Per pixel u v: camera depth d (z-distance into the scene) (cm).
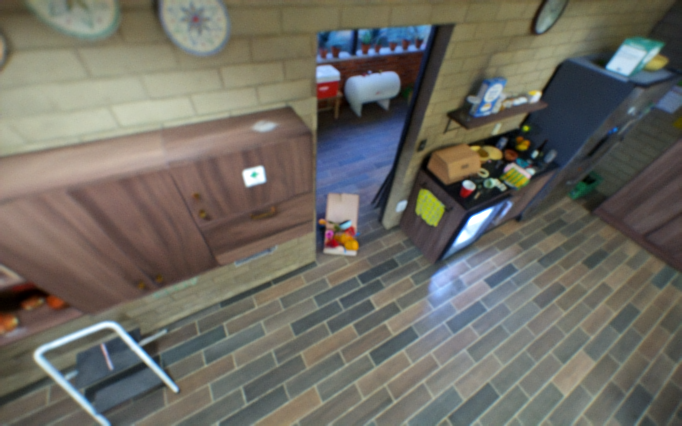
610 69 237.3
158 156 109.4
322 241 301.3
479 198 235.9
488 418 205.2
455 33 171.0
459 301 267.6
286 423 192.4
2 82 89.3
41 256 105.1
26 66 89.6
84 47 93.6
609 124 240.6
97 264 120.1
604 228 356.4
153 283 145.6
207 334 226.7
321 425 193.4
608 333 259.3
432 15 153.7
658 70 253.4
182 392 198.9
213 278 217.4
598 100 241.9
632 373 236.6
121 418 186.2
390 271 283.5
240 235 154.4
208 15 103.6
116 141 113.3
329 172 382.3
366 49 467.3
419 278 280.9
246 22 111.9
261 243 169.2
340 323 242.8
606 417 212.6
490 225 305.4
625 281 302.2
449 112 223.9
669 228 310.2
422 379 218.8
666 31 306.0
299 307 249.1
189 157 110.7
